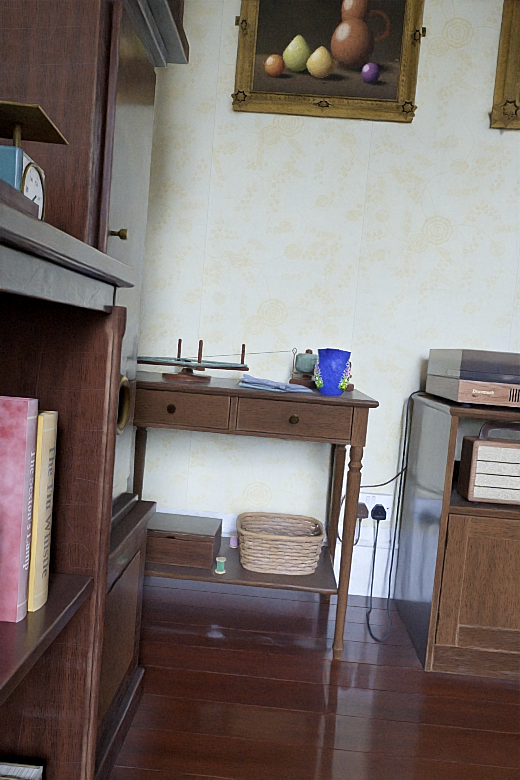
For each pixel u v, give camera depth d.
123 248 1.017
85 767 0.746
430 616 1.545
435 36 1.898
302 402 1.531
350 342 1.980
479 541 1.532
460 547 1.528
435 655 1.555
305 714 1.330
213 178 1.962
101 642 0.739
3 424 0.582
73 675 0.737
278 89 1.910
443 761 1.211
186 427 1.551
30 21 0.861
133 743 1.189
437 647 1.553
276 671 1.498
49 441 0.619
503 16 1.869
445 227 1.939
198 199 1.969
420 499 1.751
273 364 1.997
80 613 0.731
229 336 1.997
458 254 1.943
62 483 0.720
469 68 1.900
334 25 1.888
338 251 1.960
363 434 1.526
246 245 1.973
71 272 0.560
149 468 2.043
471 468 1.559
